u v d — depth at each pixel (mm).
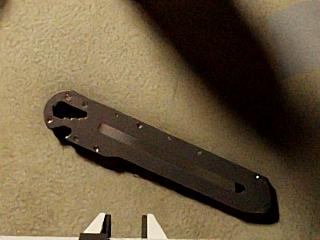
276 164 425
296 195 427
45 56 418
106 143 410
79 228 424
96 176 422
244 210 417
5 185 421
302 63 422
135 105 421
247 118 423
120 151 411
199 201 425
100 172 422
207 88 422
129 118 410
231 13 420
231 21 420
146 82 420
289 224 427
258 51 422
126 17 418
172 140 412
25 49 417
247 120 423
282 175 426
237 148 424
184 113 422
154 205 424
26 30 417
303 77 423
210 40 420
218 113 423
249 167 425
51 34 417
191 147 413
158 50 420
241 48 421
